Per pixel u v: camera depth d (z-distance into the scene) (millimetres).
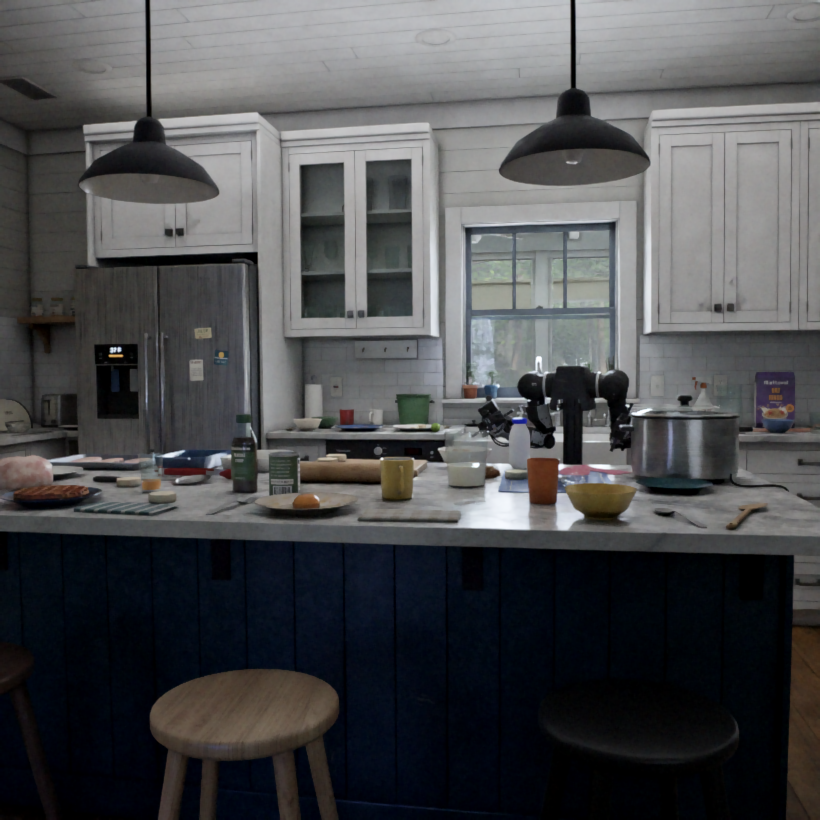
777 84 4186
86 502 1911
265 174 4079
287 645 2096
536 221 4455
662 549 1516
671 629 1928
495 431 2897
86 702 2205
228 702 1409
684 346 4349
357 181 4259
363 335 4298
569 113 1990
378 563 2043
